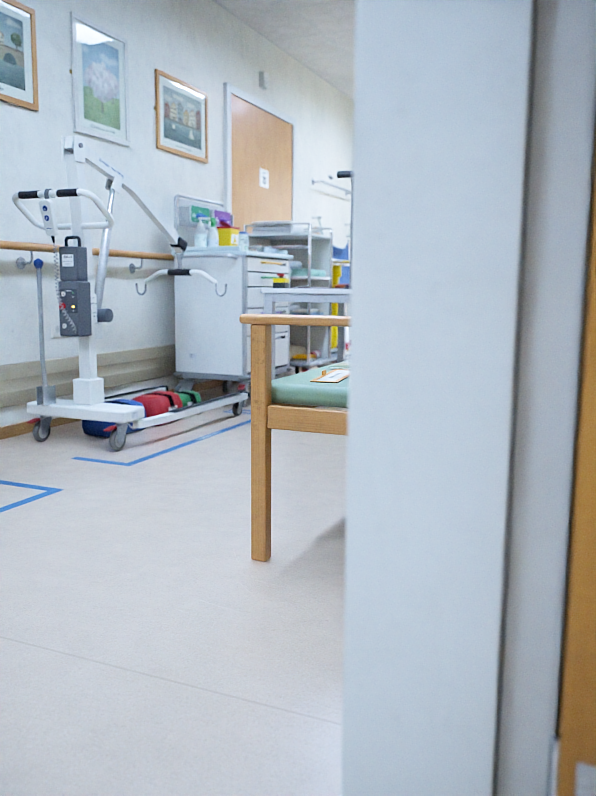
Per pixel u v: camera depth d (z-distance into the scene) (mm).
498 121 615
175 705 1275
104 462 3015
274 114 5816
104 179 4017
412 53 636
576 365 629
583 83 600
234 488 2648
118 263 4176
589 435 581
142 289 4404
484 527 663
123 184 3475
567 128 609
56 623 1579
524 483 659
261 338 1860
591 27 592
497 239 627
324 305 5546
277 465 2995
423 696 708
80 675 1370
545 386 641
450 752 704
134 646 1482
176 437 3528
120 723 1221
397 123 648
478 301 640
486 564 667
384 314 675
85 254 3207
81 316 3197
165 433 3621
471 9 612
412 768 722
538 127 617
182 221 4429
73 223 3223
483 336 642
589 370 575
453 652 690
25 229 3508
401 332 671
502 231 625
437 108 633
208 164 5007
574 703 612
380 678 724
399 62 641
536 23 608
